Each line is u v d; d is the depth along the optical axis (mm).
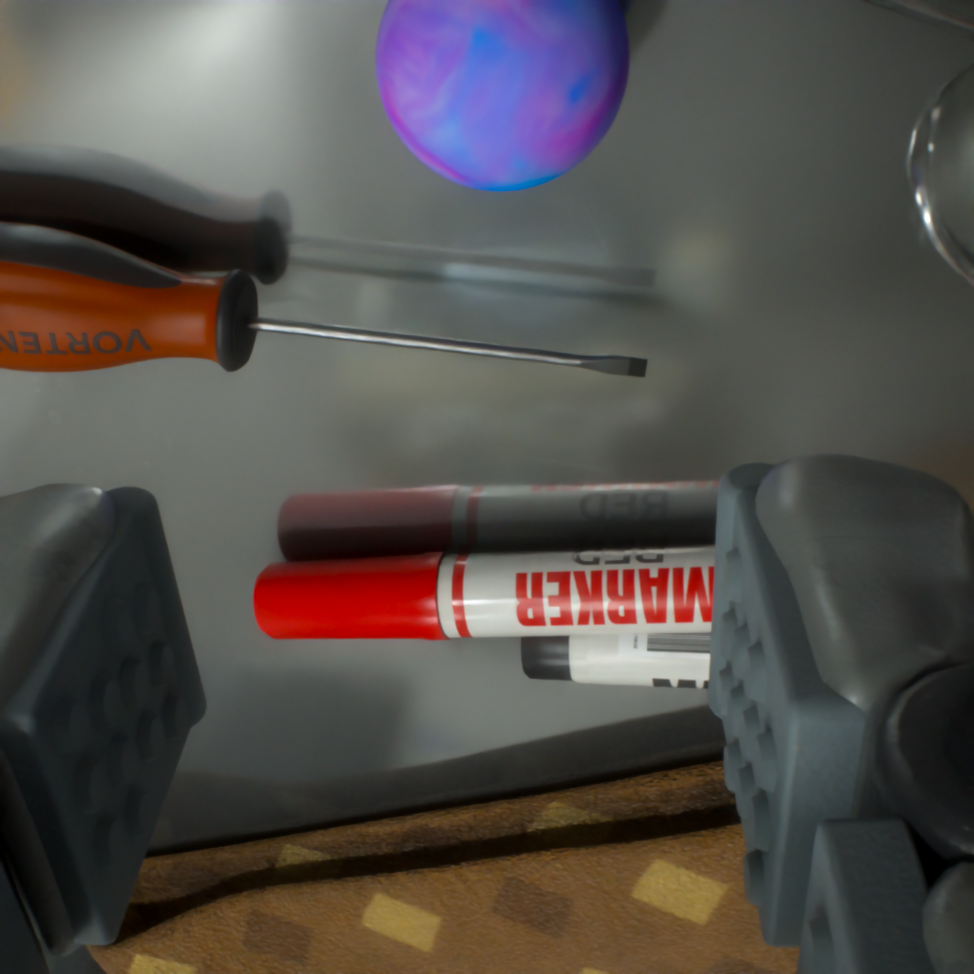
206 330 231
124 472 294
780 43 194
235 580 317
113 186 235
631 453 263
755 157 209
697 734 332
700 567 268
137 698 75
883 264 219
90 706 69
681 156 211
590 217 223
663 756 342
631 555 274
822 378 240
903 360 234
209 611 329
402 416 266
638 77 202
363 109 215
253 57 211
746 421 251
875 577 64
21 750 63
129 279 231
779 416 249
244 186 230
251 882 427
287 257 241
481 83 170
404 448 273
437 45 170
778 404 247
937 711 56
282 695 352
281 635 299
